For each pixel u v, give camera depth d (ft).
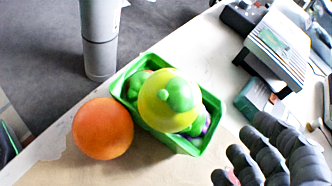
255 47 0.871
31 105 3.088
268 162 0.292
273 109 0.819
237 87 0.955
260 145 0.336
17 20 4.048
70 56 3.855
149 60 0.726
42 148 0.583
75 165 0.584
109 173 0.601
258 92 0.848
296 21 1.844
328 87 1.158
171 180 0.636
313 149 0.178
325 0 1.452
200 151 0.567
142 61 0.703
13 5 4.312
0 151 1.860
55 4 4.651
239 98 0.831
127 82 0.638
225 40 1.149
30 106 3.073
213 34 1.148
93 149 0.490
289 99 1.028
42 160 0.557
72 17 4.500
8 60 3.410
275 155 0.294
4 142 1.946
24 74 3.357
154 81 0.418
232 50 1.112
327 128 1.005
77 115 0.515
